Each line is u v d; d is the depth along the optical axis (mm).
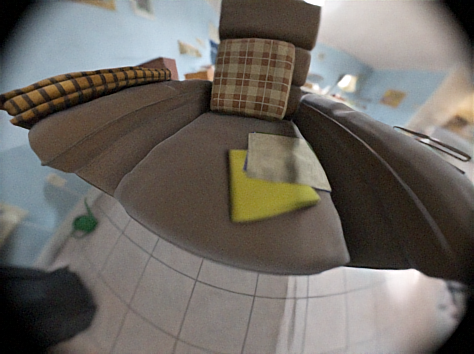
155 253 356
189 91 285
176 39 650
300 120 415
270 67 240
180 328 153
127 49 328
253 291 296
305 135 356
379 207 74
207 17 764
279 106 295
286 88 264
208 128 287
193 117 382
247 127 317
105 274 196
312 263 82
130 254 313
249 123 339
